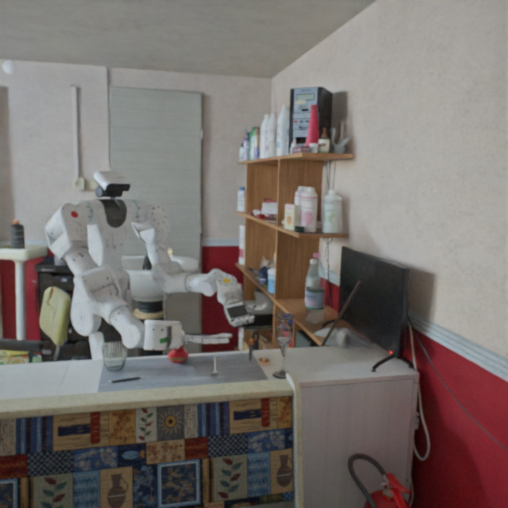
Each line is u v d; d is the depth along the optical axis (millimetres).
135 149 3371
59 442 1306
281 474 1444
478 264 1405
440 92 1574
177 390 1421
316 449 1601
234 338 3855
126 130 3330
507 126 1288
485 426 1383
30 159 3307
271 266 3216
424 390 1682
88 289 1648
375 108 2012
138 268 2961
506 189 1294
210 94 3519
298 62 2991
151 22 2343
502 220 1309
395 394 1636
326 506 1645
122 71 3363
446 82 1543
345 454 1629
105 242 1934
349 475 1646
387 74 1912
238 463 1413
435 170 1605
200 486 1386
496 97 1327
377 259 1774
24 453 1286
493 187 1341
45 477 1295
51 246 1755
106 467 1330
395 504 1508
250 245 3349
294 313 2337
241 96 3571
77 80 3295
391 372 1644
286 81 3242
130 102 3311
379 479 1675
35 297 3144
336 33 2406
